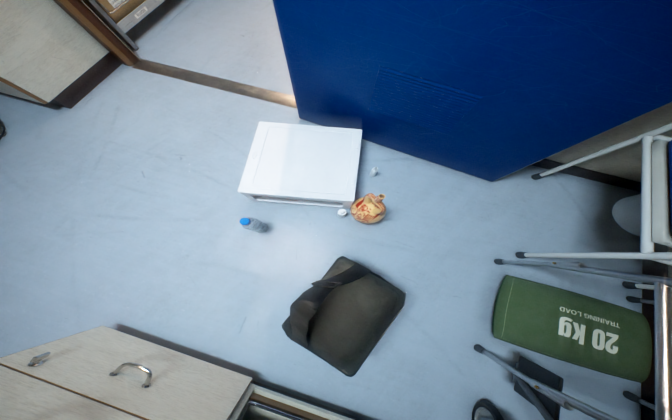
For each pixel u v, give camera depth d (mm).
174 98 1263
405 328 895
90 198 1052
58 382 535
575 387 840
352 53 722
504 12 487
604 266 994
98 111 1222
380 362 854
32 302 899
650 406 768
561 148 768
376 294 628
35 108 1220
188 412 558
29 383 511
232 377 733
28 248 970
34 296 907
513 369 700
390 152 1172
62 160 1117
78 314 888
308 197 900
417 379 838
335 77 846
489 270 978
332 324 599
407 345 875
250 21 1494
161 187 1079
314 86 936
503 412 810
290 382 827
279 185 917
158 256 970
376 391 823
